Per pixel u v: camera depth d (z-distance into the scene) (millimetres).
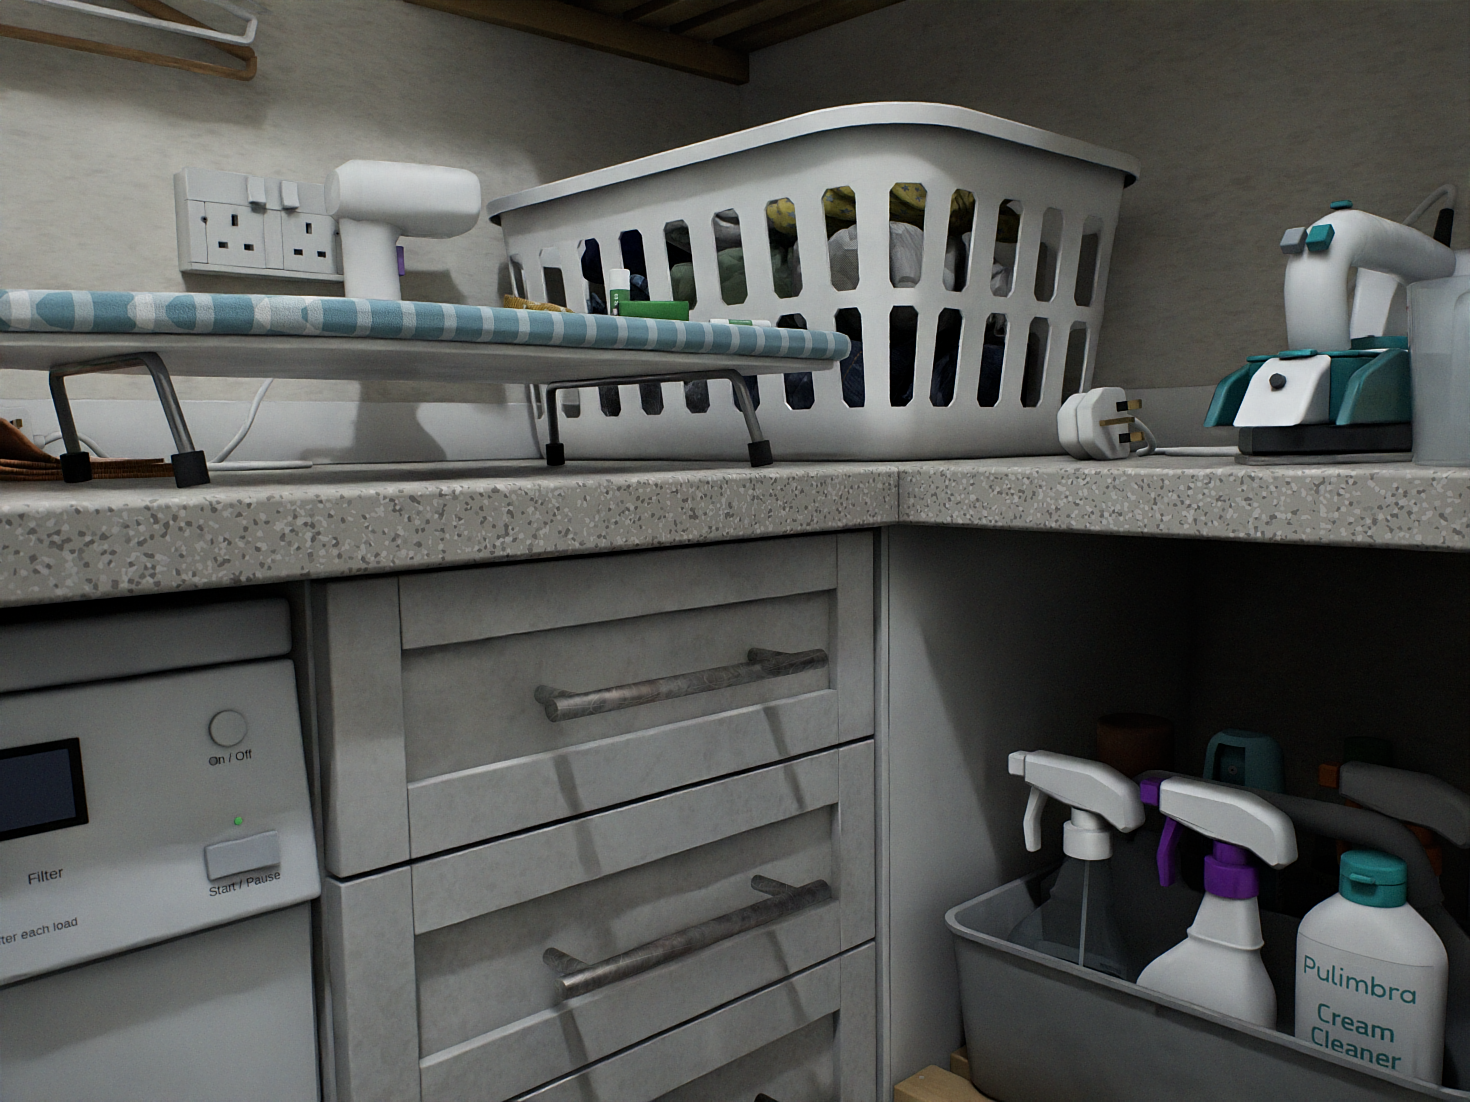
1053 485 725
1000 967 818
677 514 675
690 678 665
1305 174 1050
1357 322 873
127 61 1047
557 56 1342
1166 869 787
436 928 616
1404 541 589
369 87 1197
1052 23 1211
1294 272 726
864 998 850
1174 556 1107
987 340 1207
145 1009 537
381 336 602
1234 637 1127
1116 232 1179
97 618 523
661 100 1444
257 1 1118
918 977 884
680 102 1463
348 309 586
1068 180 1002
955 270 1034
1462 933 721
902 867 864
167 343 563
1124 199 1171
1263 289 1084
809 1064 827
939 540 870
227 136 1108
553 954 656
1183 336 1140
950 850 901
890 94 1359
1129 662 1064
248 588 626
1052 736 987
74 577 470
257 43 1121
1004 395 1001
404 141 1225
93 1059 523
